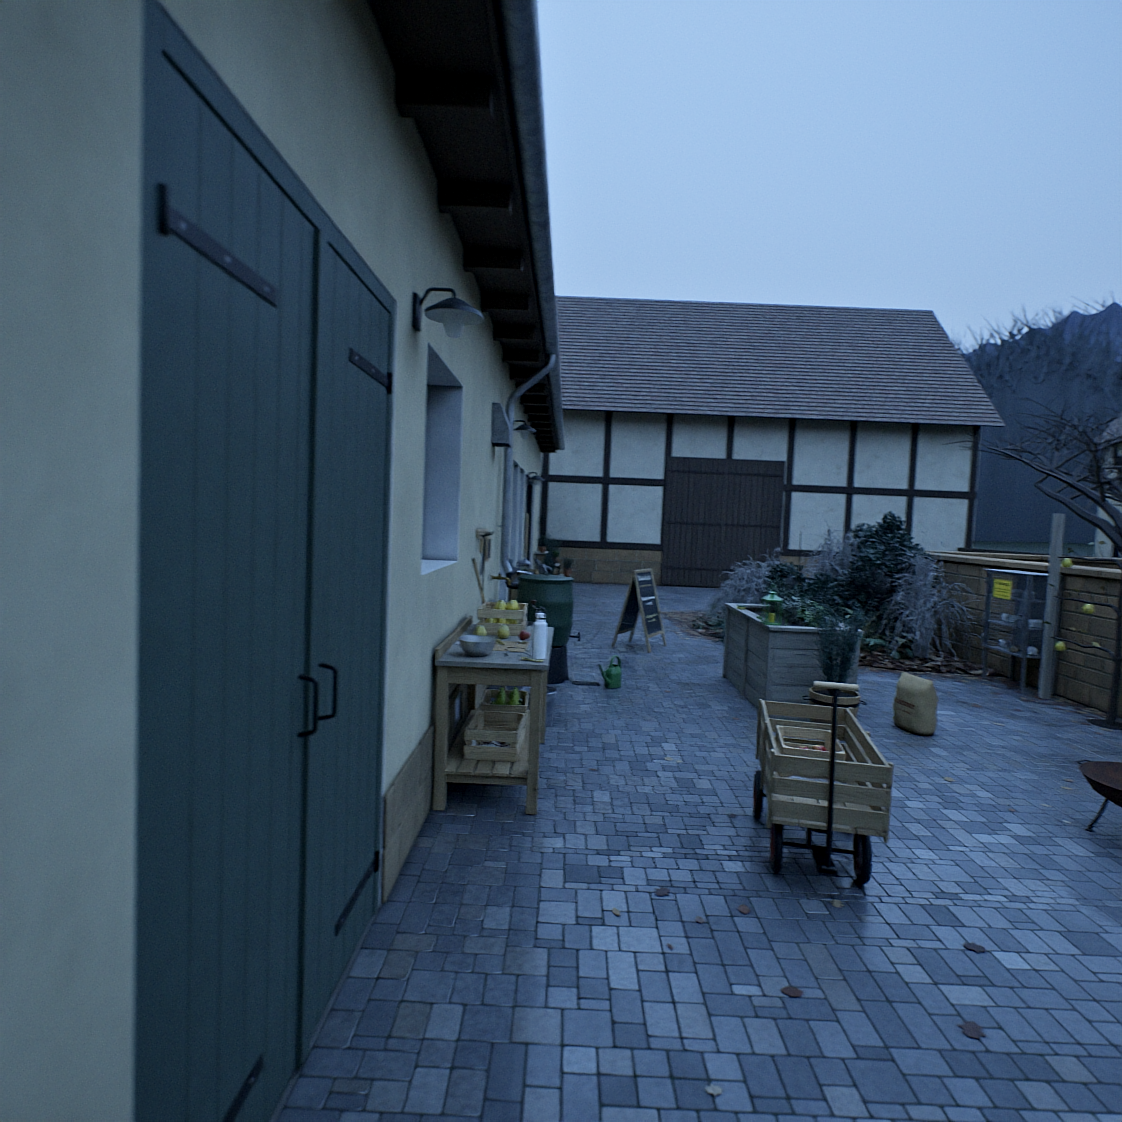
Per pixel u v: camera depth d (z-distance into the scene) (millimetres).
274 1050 1810
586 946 2608
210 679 1401
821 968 2535
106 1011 1099
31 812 925
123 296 1069
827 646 5256
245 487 1518
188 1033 1374
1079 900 3090
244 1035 1628
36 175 889
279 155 1604
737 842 3518
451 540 4434
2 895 882
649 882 3093
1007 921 2897
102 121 1006
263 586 1629
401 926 2685
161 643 1225
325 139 1875
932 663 8297
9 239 851
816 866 3002
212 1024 1469
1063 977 2541
